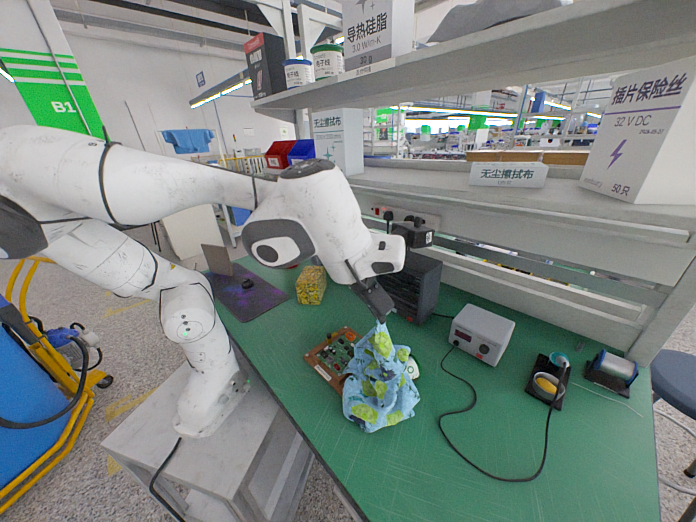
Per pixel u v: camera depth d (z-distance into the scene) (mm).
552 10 354
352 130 774
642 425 489
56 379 1295
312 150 934
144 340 1855
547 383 545
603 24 365
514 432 491
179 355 1707
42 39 3203
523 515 384
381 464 454
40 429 1072
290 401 573
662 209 364
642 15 339
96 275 460
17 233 322
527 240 688
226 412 682
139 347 1792
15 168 281
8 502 961
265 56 902
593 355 646
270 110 1153
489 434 490
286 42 1104
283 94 872
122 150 316
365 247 345
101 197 297
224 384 683
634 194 392
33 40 3157
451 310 838
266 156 1150
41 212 337
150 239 3889
